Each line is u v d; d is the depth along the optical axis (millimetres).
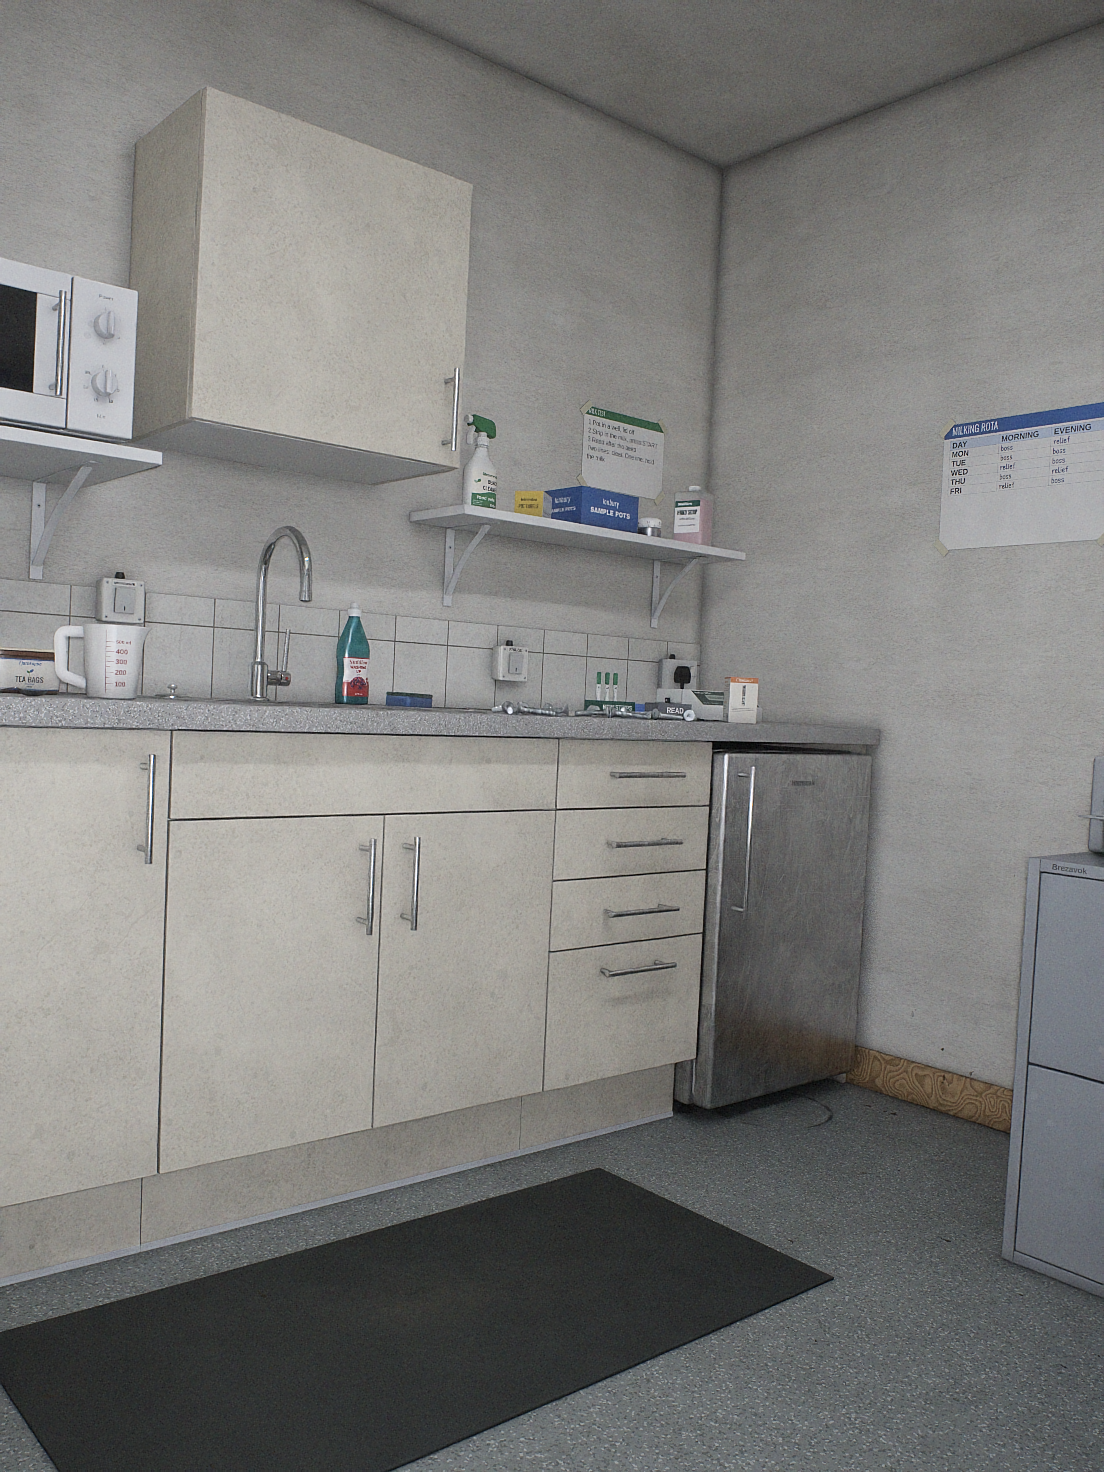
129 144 2421
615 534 3024
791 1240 2172
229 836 2001
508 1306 1878
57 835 1822
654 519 3191
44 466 2179
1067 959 2049
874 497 3108
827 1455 1535
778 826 2837
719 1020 2743
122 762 1880
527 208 3069
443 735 2374
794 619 3300
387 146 2800
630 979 2612
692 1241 2139
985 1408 1654
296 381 2325
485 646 3057
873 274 3116
